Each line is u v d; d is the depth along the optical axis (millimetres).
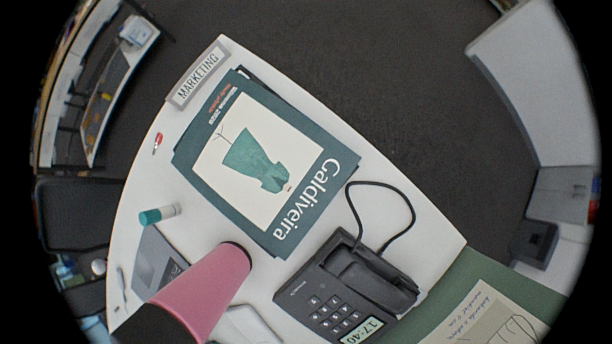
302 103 299
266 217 279
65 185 181
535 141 915
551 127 651
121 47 842
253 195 280
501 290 146
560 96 427
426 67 1054
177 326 90
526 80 688
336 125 298
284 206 279
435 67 1054
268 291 291
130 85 1053
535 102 714
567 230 418
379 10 1065
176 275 279
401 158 1038
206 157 281
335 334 239
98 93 696
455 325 174
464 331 150
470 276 228
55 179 133
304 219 279
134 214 294
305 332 288
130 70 833
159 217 230
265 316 289
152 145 297
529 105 793
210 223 294
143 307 85
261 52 1054
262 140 282
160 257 281
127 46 841
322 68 1051
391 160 1038
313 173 280
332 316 247
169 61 1056
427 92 1049
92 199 307
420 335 216
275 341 271
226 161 281
